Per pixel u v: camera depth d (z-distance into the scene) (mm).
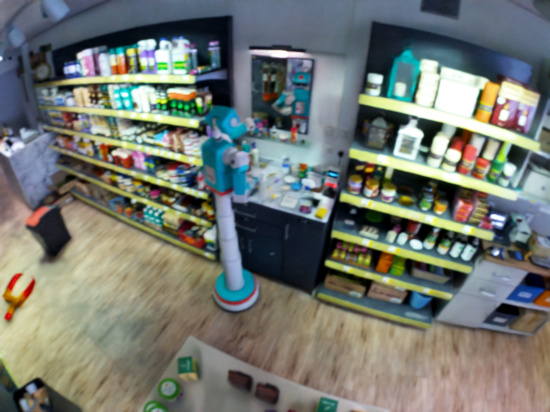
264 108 1942
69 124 2403
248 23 1627
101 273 2192
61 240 2358
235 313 2016
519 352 1560
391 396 1469
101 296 1986
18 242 2315
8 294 1623
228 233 1678
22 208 2846
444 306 1806
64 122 2416
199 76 1517
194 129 2194
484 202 1269
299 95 1785
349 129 1807
